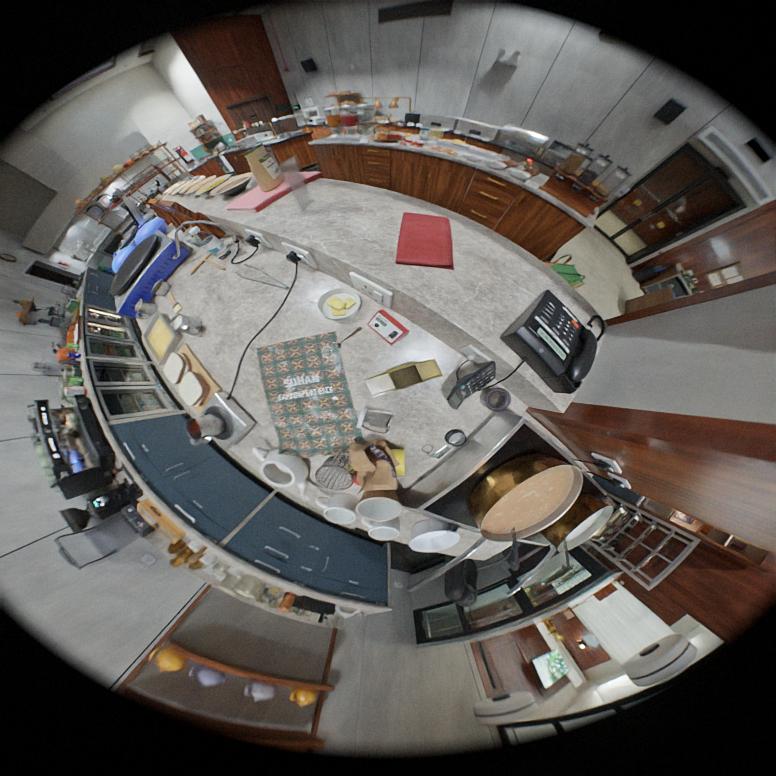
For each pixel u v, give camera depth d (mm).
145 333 473
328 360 502
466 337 387
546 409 419
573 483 291
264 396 502
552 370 304
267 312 510
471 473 365
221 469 1209
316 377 503
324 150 820
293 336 508
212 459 1232
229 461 1431
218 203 386
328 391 502
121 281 326
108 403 851
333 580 664
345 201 378
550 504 292
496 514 292
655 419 134
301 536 1029
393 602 768
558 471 295
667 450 98
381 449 459
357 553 1091
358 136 639
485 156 675
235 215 380
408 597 887
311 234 373
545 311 317
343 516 450
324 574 700
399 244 362
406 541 486
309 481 495
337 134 604
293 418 500
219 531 636
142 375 1278
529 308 349
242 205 355
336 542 1140
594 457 345
